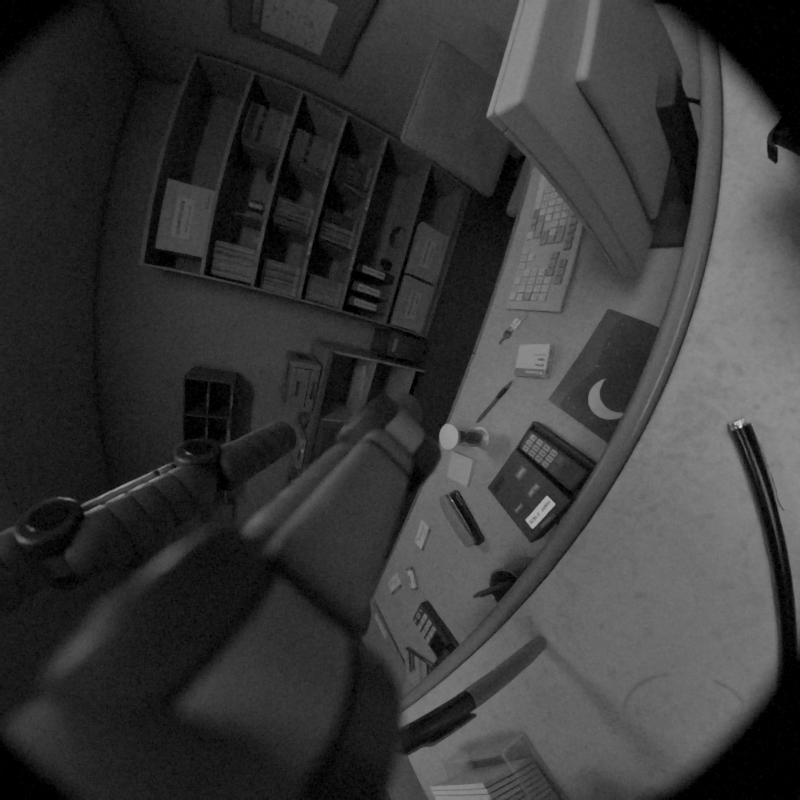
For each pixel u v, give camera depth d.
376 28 0.610
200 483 0.065
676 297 0.098
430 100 0.608
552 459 0.401
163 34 0.581
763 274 0.058
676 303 0.098
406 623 0.729
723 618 0.057
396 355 1.890
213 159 1.211
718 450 0.078
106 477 1.620
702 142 0.068
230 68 0.838
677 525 0.089
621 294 0.340
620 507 0.117
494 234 1.436
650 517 0.102
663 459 0.101
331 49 0.732
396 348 1.868
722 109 0.051
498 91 0.130
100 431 1.521
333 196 1.531
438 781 0.160
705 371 0.086
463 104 0.630
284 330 1.850
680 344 0.099
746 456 0.064
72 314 1.066
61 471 1.086
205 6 0.482
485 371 0.603
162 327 1.499
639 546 0.103
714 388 0.082
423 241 1.656
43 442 0.938
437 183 1.645
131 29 0.502
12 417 0.725
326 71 0.875
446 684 0.197
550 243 0.444
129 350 1.455
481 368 0.615
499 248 1.399
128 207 1.140
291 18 0.577
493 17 0.457
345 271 1.598
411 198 1.600
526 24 0.096
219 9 0.508
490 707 0.150
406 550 0.793
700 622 0.066
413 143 0.679
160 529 0.052
